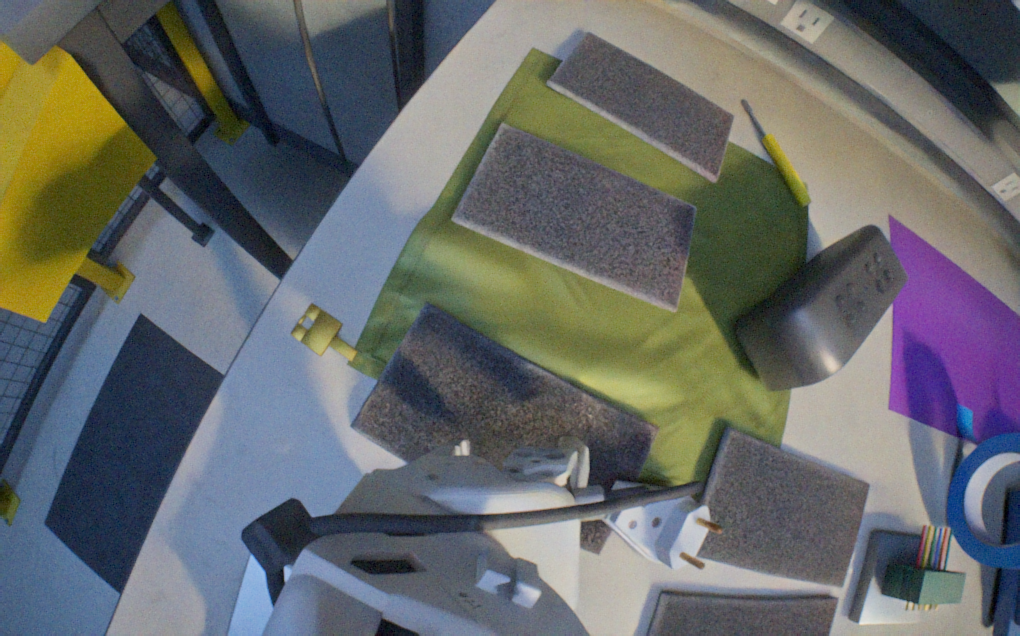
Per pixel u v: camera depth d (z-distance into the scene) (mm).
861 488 213
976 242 373
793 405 241
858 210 337
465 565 69
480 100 301
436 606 54
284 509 56
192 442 167
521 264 249
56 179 154
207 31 826
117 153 194
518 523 78
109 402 736
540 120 302
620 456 203
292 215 1089
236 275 982
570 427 205
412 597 54
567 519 85
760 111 363
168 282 922
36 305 155
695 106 331
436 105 292
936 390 266
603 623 165
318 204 1120
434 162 271
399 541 68
